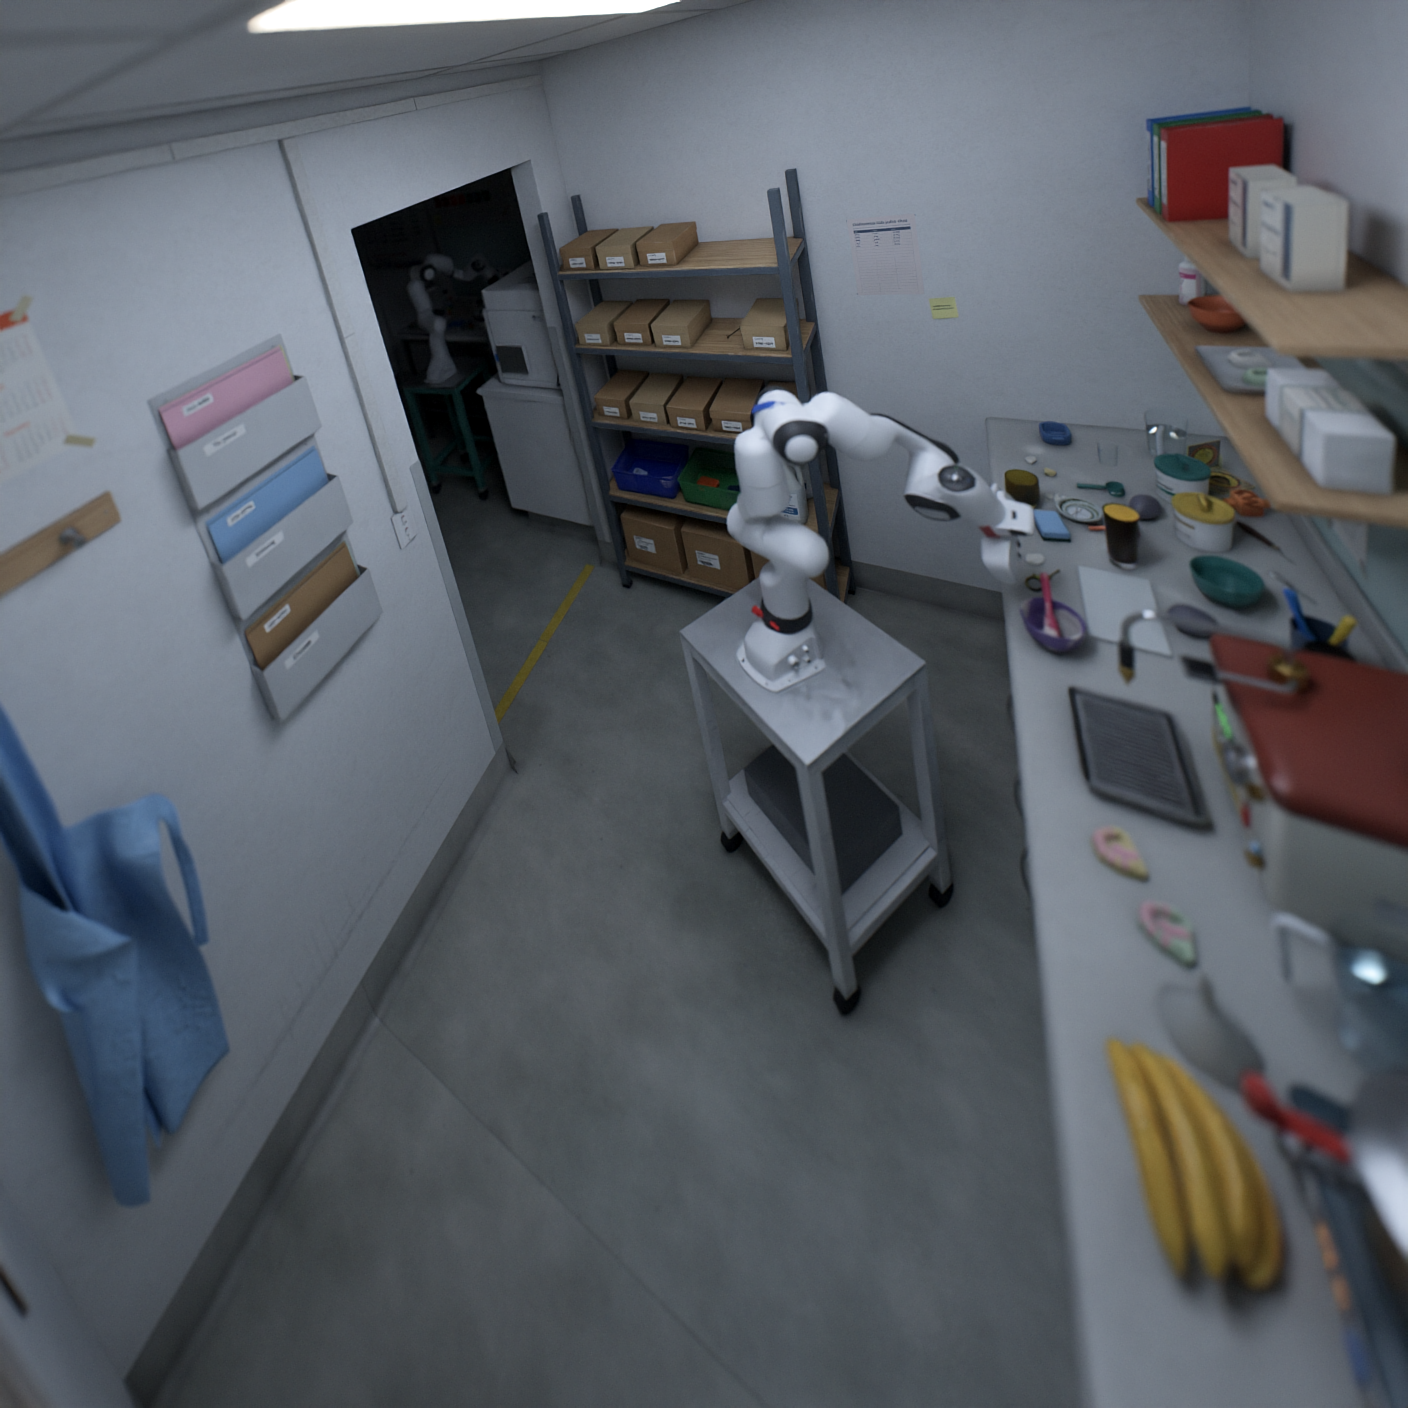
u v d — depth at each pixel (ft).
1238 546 4.963
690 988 5.324
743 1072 4.822
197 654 4.602
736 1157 4.459
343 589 5.603
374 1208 4.608
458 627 6.840
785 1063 4.817
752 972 5.331
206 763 4.600
